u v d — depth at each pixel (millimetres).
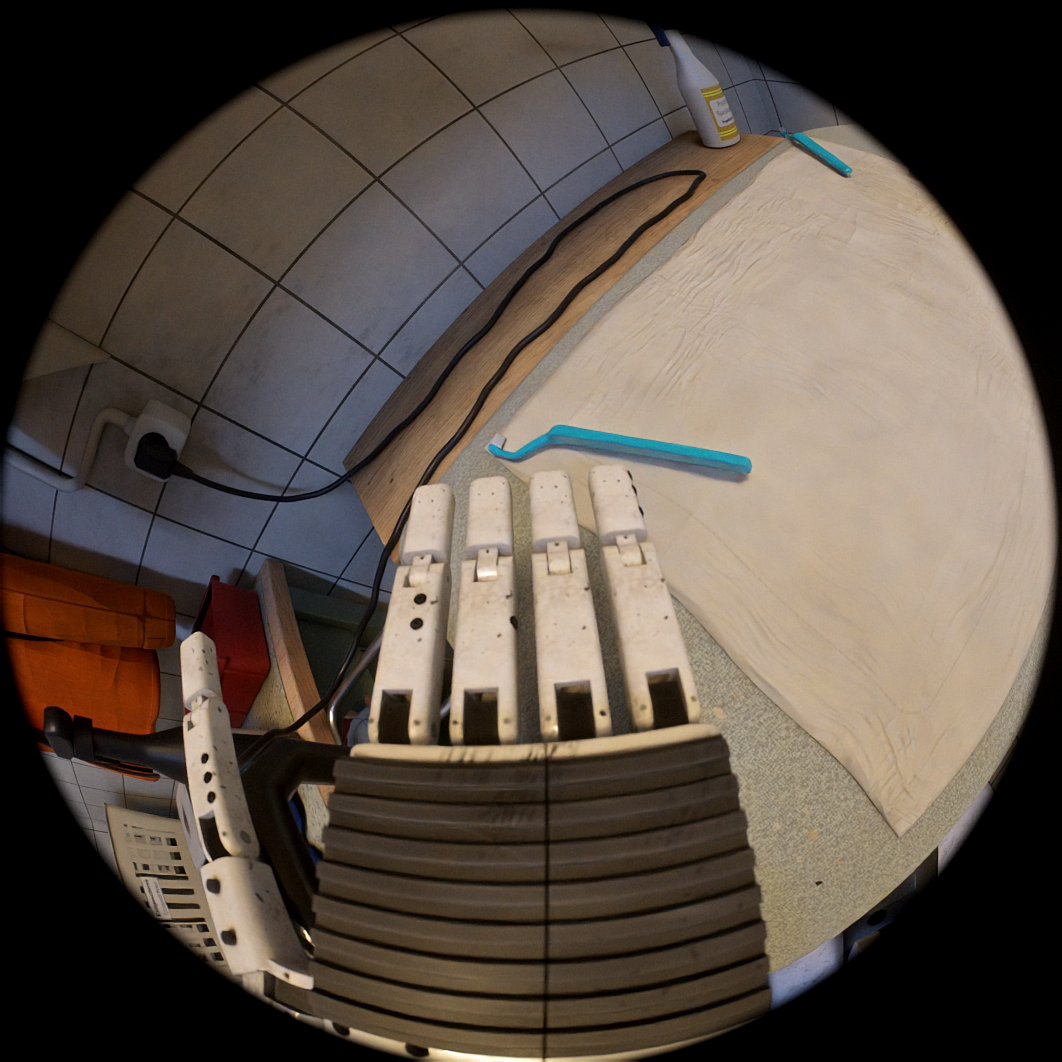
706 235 232
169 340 235
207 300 240
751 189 220
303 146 189
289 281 284
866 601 127
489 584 102
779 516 161
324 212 256
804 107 259
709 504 181
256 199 203
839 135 170
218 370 291
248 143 151
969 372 103
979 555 93
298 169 205
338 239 285
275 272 269
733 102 316
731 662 155
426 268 361
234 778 73
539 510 117
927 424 121
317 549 504
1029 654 59
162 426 249
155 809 526
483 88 220
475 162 294
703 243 231
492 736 75
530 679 205
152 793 499
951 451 111
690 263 231
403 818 52
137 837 429
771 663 144
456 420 344
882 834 83
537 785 56
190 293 222
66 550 233
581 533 216
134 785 449
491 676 83
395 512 350
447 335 411
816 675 131
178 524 346
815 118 268
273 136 161
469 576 104
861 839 89
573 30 168
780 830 114
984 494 95
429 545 113
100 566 281
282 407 364
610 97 276
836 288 164
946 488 111
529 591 222
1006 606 76
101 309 156
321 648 452
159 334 223
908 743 94
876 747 103
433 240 342
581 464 229
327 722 323
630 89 270
